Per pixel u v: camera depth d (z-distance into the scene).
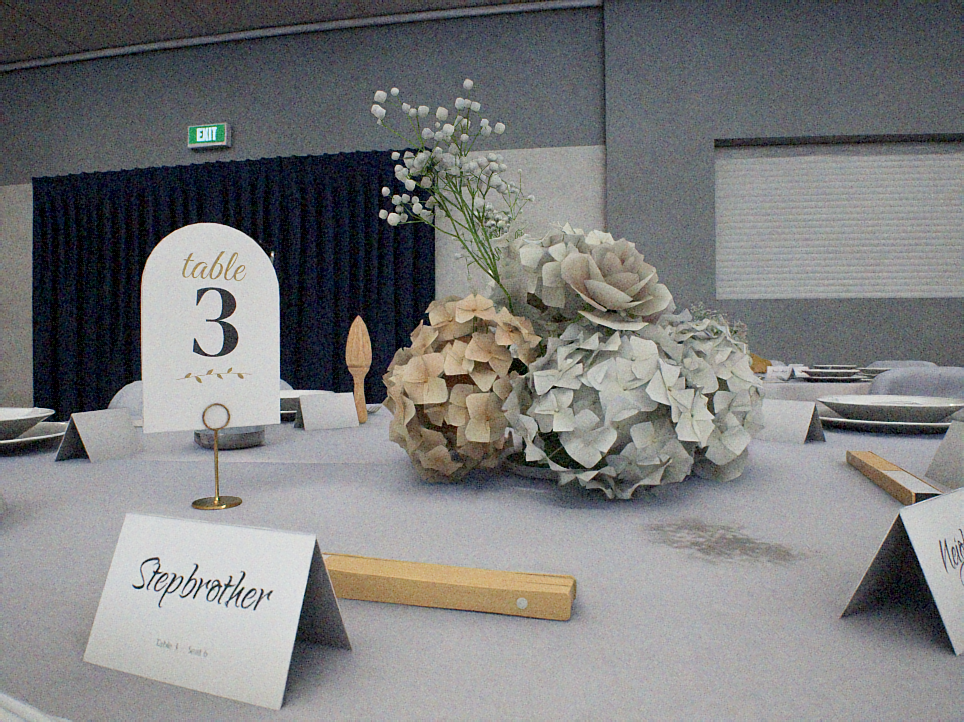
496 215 0.720
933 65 3.916
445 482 0.531
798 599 0.278
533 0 4.348
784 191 4.233
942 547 0.243
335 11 4.483
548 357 0.481
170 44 4.811
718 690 0.203
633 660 0.226
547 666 0.222
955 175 4.055
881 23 3.963
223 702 0.197
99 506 0.453
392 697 0.202
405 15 4.509
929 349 3.950
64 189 4.916
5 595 0.280
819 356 4.060
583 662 0.225
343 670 0.220
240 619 0.209
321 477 0.569
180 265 0.446
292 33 4.680
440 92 4.532
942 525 0.249
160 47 4.833
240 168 4.659
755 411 0.513
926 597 0.275
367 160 4.503
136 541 0.235
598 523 0.412
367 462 0.648
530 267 0.535
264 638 0.204
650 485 0.474
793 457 0.657
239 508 0.453
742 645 0.235
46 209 4.930
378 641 0.243
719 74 4.132
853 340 4.025
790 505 0.452
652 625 0.255
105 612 0.226
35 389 5.024
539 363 0.471
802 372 2.495
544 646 0.238
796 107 4.058
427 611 0.272
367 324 4.601
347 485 0.535
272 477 0.568
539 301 0.569
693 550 0.353
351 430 0.917
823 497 0.474
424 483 0.543
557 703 0.198
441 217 0.496
